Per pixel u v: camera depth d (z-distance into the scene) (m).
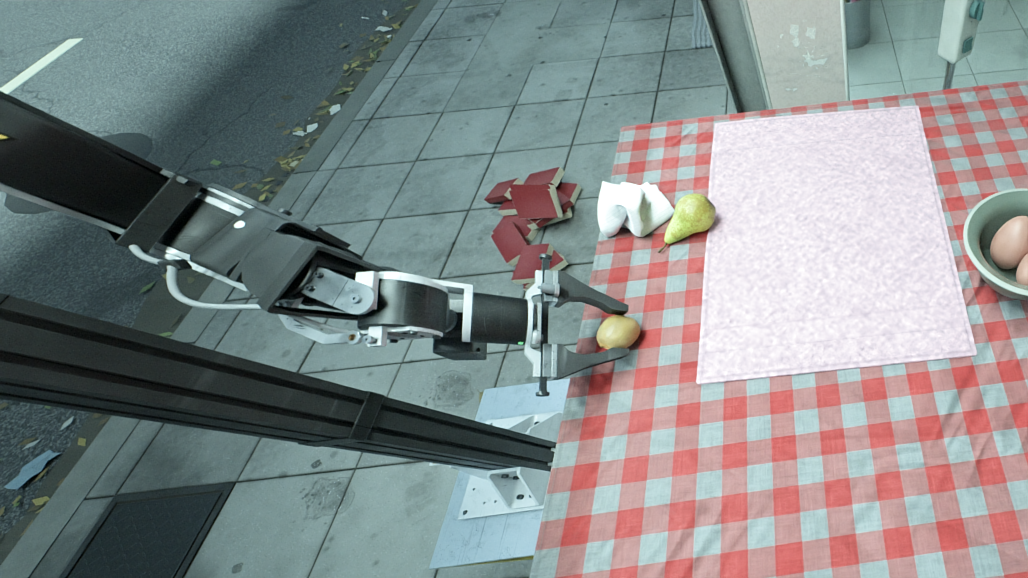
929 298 0.550
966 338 0.521
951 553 0.416
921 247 0.590
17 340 0.281
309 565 1.130
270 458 1.269
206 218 0.361
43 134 0.288
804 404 0.493
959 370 0.506
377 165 1.876
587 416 0.495
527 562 1.115
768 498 0.446
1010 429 0.471
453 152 1.898
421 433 0.532
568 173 1.810
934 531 0.426
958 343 0.518
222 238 0.347
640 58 2.199
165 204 0.343
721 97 2.021
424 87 2.143
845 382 0.504
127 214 0.338
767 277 0.575
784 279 0.572
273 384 0.402
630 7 2.448
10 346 0.278
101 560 1.151
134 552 1.158
